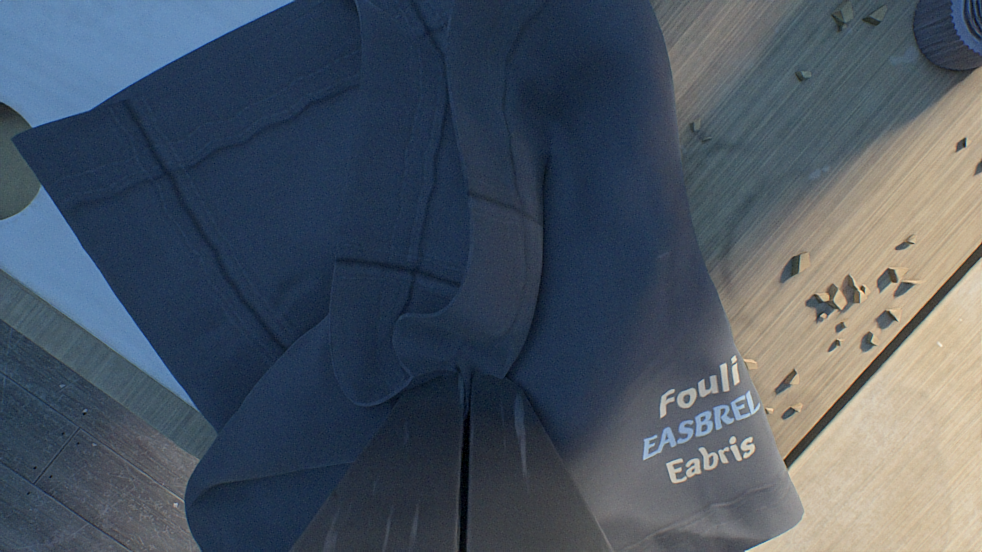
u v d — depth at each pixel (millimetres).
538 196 149
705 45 175
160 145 142
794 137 179
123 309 154
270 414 143
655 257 144
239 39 146
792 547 283
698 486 184
